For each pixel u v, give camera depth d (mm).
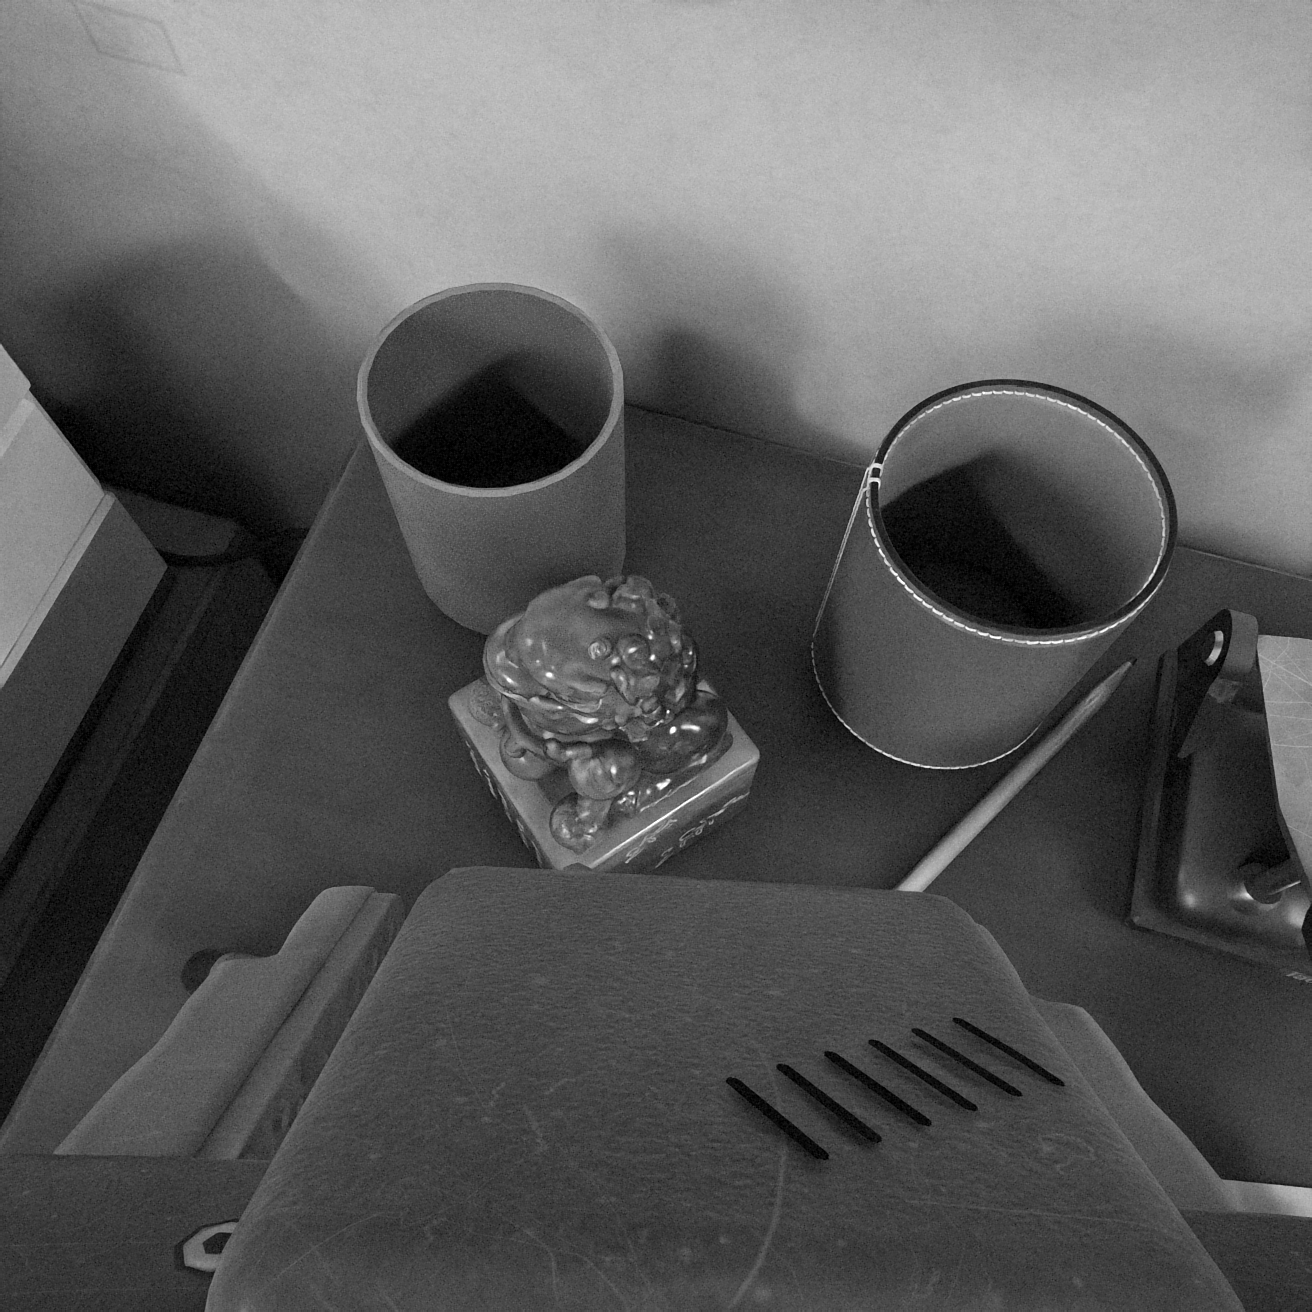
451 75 386
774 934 59
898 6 322
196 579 637
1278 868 347
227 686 693
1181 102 324
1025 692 351
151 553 603
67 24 417
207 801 402
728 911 62
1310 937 307
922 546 436
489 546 367
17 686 529
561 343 387
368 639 430
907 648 346
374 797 405
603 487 370
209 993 122
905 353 439
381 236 466
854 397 470
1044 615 425
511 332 390
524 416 432
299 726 415
